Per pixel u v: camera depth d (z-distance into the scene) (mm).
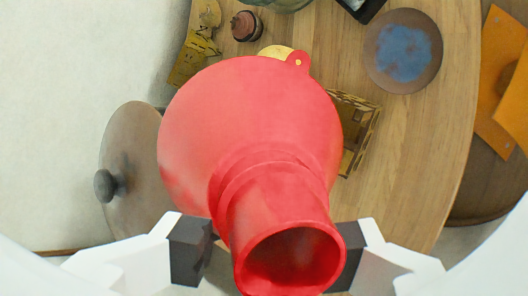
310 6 479
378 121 337
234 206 65
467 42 257
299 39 482
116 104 611
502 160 425
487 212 352
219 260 568
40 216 468
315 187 69
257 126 100
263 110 110
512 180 294
